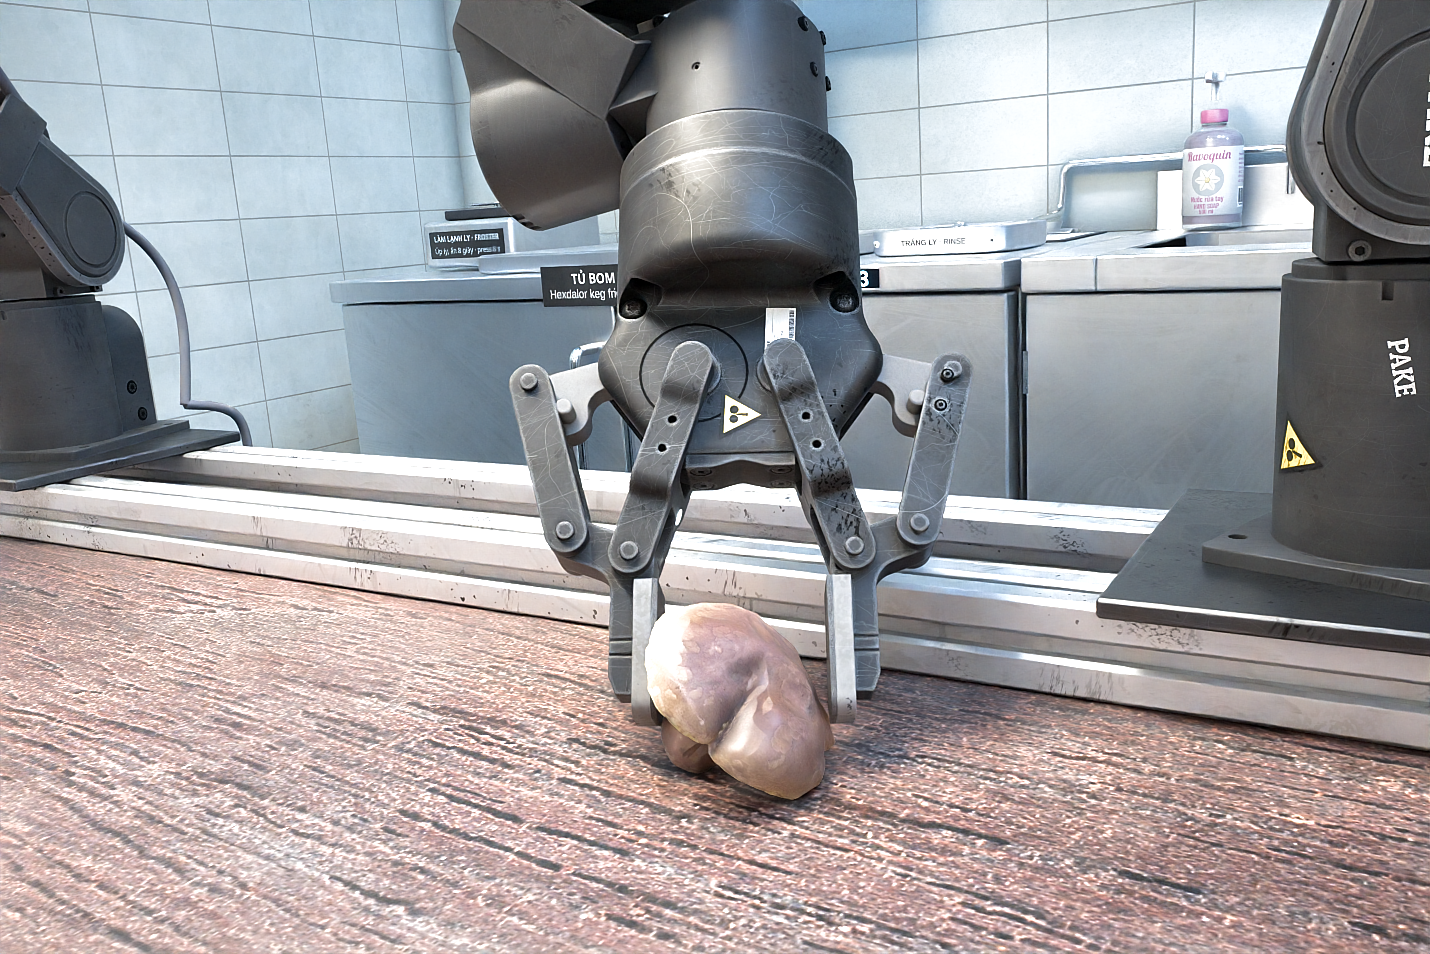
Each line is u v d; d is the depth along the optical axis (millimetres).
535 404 348
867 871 272
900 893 263
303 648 444
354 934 260
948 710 355
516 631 448
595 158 395
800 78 371
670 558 422
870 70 1878
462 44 407
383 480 612
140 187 1812
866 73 1883
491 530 475
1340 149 301
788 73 368
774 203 339
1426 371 314
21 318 656
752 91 361
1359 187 301
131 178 1799
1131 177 1707
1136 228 1718
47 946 263
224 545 552
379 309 1702
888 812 298
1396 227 302
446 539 476
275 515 528
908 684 376
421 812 313
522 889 274
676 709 295
